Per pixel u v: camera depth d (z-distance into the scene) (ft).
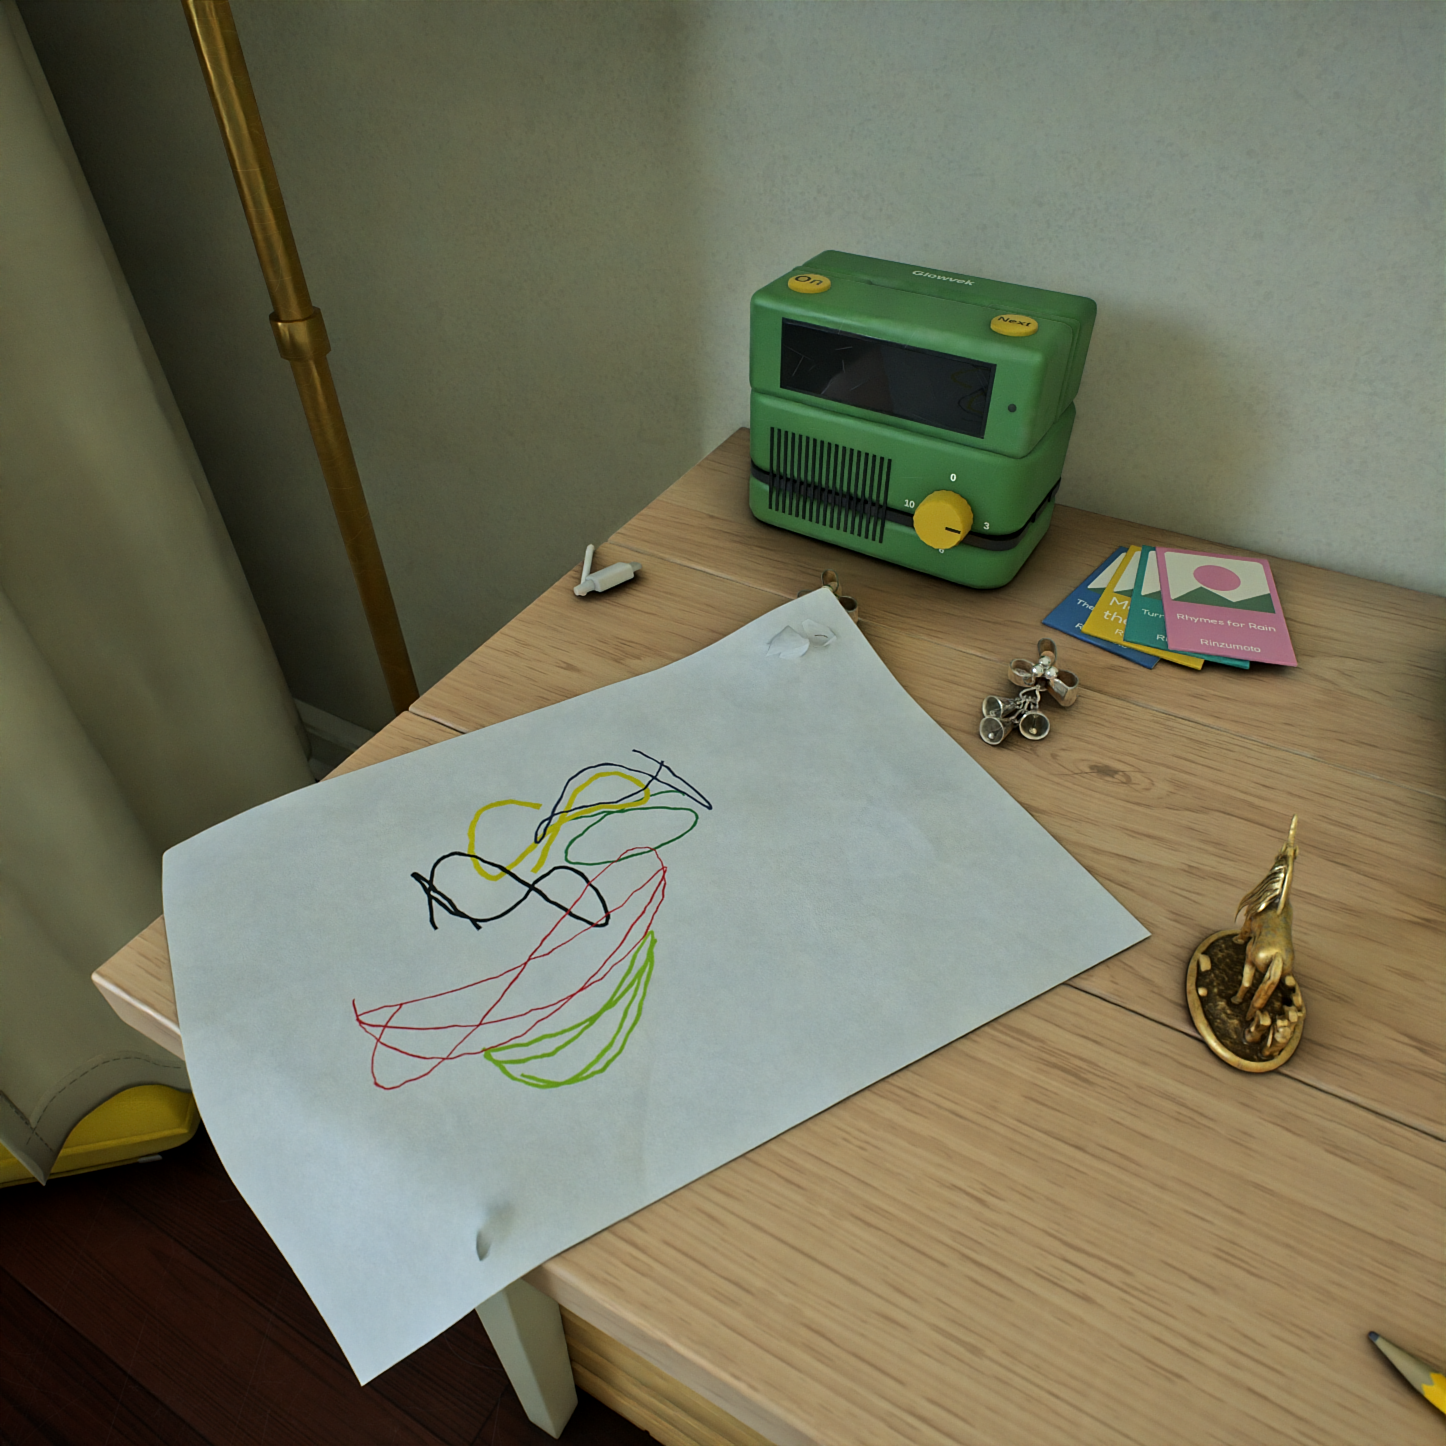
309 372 1.709
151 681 2.402
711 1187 0.925
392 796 1.294
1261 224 1.504
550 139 1.987
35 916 2.171
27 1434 2.427
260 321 2.725
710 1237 0.893
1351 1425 0.787
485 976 1.090
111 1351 2.558
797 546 1.738
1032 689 1.429
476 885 1.183
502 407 2.477
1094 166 1.564
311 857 1.218
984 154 1.629
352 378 2.680
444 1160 0.938
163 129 2.480
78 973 2.310
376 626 2.063
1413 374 1.522
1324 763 1.337
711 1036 1.035
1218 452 1.724
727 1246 0.887
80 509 2.100
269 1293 2.657
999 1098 0.988
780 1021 1.048
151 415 2.096
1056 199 1.617
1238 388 1.650
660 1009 1.059
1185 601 1.572
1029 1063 1.016
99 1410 2.463
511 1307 1.797
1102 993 1.078
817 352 1.528
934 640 1.542
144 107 2.467
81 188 2.335
